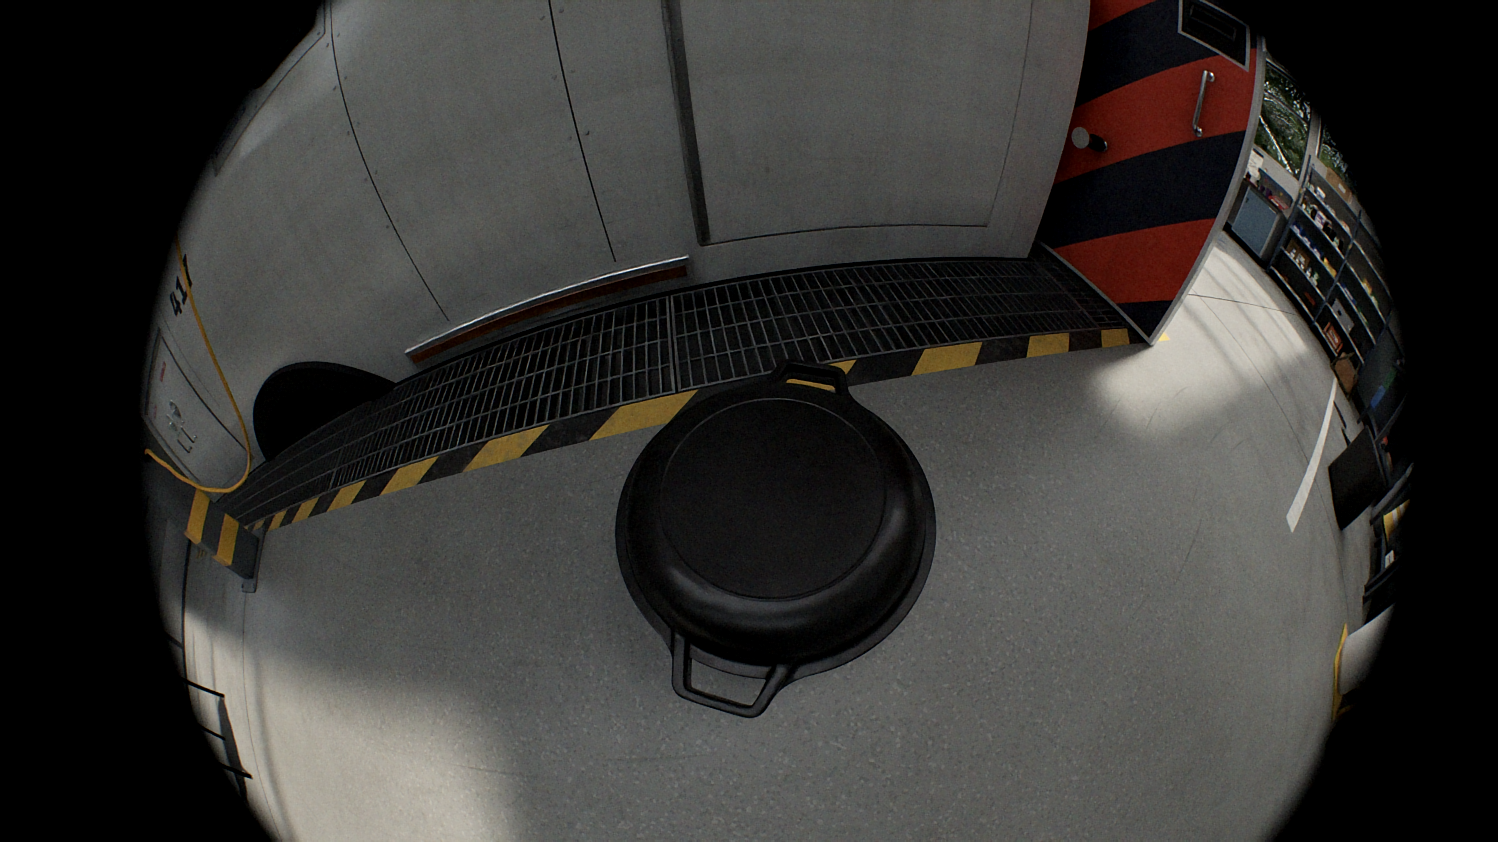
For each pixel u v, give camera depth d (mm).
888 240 717
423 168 345
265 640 261
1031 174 595
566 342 653
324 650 309
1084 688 315
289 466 539
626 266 646
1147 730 258
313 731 207
